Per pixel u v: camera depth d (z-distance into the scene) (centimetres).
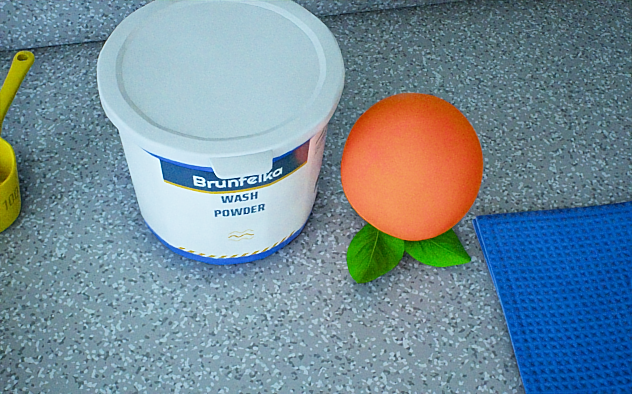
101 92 61.2
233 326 66.0
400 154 63.3
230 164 57.9
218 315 66.5
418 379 64.0
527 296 67.8
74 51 82.4
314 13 85.8
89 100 78.8
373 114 65.5
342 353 65.0
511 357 65.3
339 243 70.8
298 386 63.3
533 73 82.9
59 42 82.4
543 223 71.9
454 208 64.9
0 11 78.8
